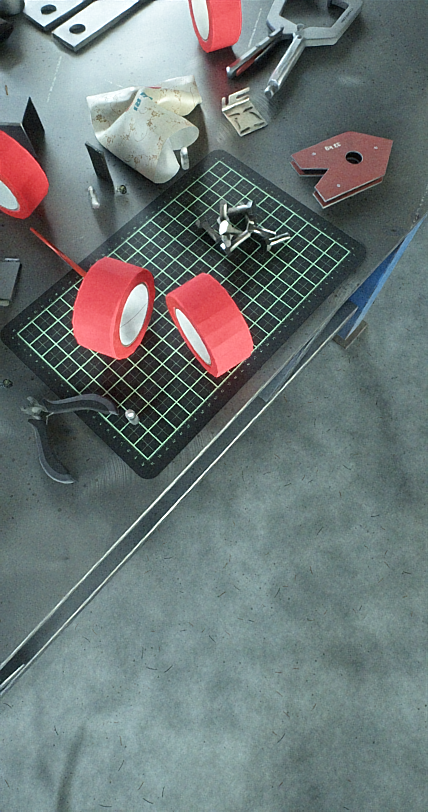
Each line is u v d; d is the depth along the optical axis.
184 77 0.728
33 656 0.954
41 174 0.598
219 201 0.653
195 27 0.758
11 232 0.644
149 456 0.529
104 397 0.541
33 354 0.576
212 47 0.727
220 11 0.678
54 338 0.583
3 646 0.468
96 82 0.742
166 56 0.760
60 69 0.754
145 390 0.557
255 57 0.739
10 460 0.533
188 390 0.556
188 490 1.065
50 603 0.481
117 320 0.483
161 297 0.601
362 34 0.770
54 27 0.789
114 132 0.670
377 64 0.745
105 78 0.745
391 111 0.709
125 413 0.511
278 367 0.567
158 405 0.550
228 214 0.645
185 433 0.538
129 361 0.571
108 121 0.707
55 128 0.709
